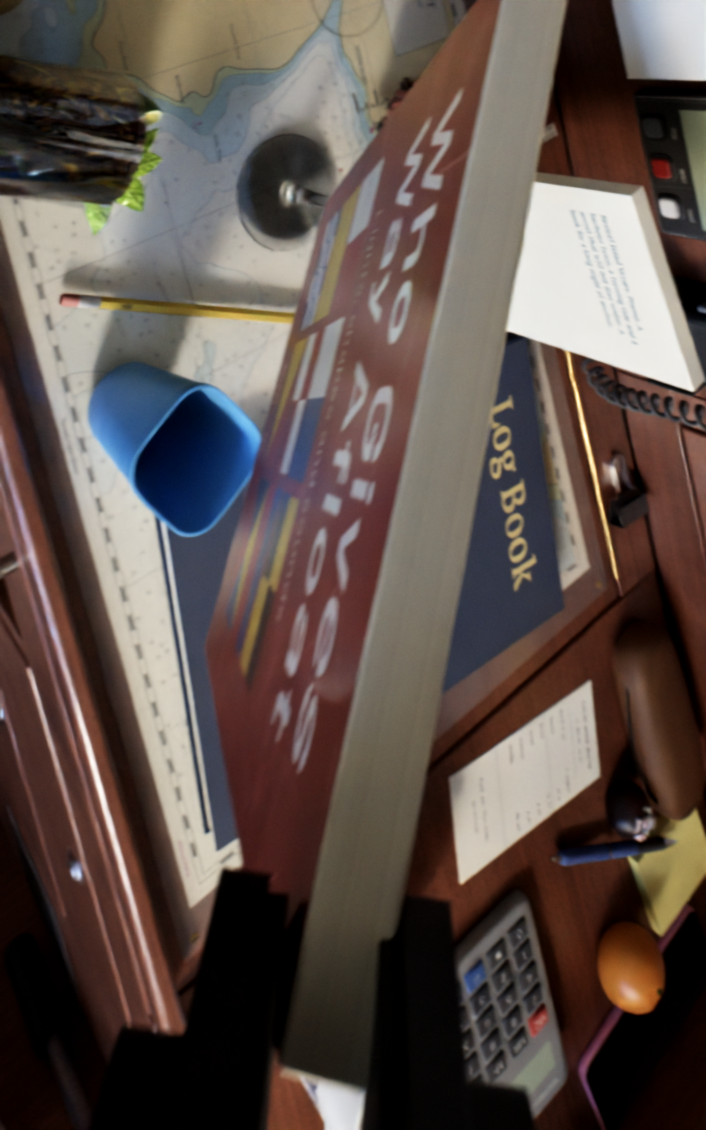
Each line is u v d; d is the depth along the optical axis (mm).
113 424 526
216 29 637
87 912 729
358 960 94
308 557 151
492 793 733
